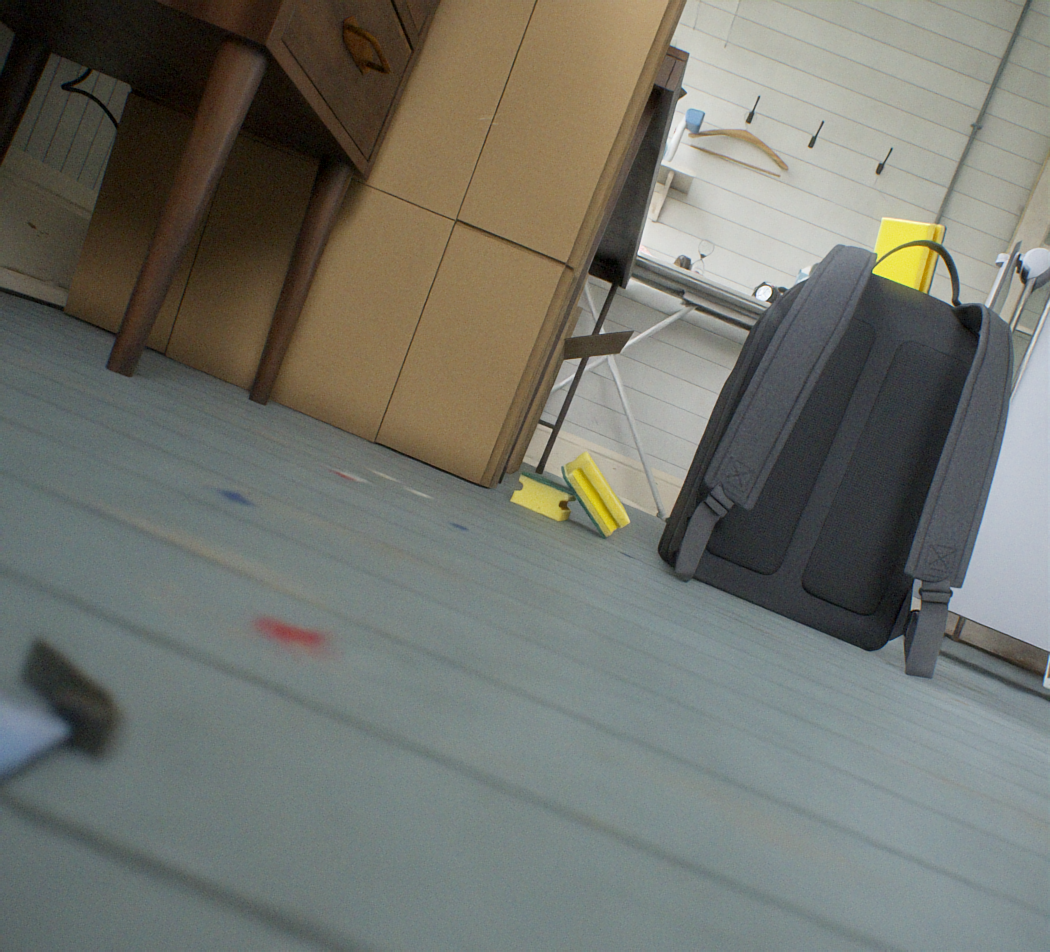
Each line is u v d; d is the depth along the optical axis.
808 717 0.468
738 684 0.480
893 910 0.234
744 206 3.626
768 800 0.287
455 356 1.133
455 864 0.164
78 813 0.133
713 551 1.088
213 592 0.265
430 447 1.153
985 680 1.535
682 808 0.246
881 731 0.521
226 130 0.737
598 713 0.307
